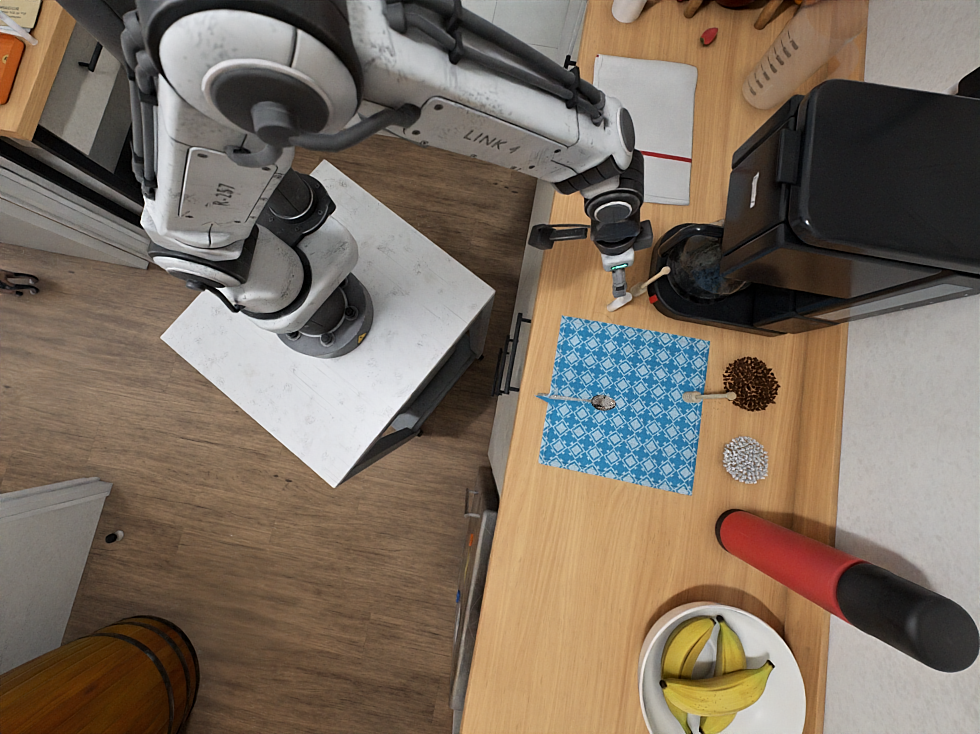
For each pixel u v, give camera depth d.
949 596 0.400
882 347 0.515
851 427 0.536
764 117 0.677
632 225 0.321
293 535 1.441
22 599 1.236
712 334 0.626
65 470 1.475
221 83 0.110
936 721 0.392
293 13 0.100
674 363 0.618
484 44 0.161
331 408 0.609
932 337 0.459
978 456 0.398
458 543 1.436
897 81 0.565
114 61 0.972
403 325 0.627
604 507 0.590
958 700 0.379
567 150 0.216
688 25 0.702
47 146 0.868
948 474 0.420
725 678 0.498
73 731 0.958
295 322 0.452
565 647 0.564
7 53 0.809
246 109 0.121
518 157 0.215
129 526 1.447
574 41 1.075
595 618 0.569
